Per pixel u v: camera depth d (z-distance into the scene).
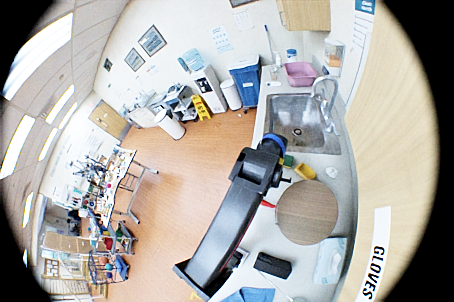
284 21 0.485
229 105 2.285
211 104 2.274
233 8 0.879
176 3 0.854
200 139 2.315
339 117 0.528
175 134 2.496
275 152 0.212
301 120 0.829
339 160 0.442
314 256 0.301
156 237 1.613
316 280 0.211
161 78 2.340
